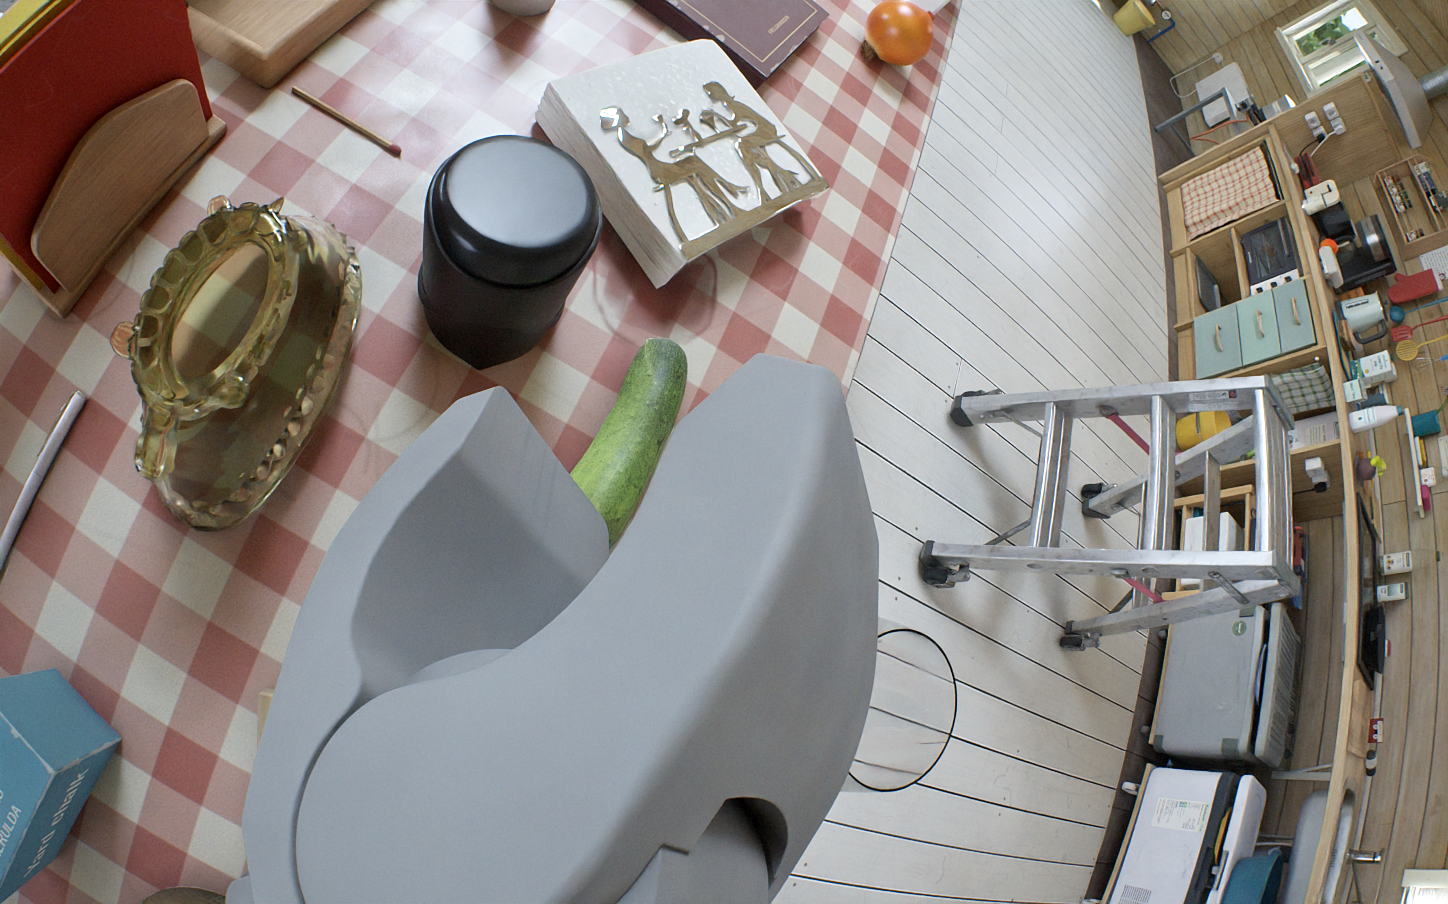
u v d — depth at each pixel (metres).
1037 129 2.307
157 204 0.297
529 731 0.073
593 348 0.425
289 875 0.065
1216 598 1.140
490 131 0.420
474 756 0.072
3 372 0.230
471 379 0.382
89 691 0.231
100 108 0.209
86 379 0.262
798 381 0.112
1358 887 1.045
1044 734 1.599
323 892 0.063
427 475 0.118
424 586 0.115
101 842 0.208
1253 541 1.790
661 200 0.423
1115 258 2.366
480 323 0.342
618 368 0.430
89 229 0.244
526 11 0.447
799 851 0.118
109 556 0.255
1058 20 2.877
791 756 0.096
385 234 0.372
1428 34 1.771
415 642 0.108
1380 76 1.774
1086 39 3.022
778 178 0.473
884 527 1.465
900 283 1.665
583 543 0.168
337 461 0.335
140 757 0.238
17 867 0.136
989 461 1.685
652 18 0.513
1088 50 2.972
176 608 0.271
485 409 0.136
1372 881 1.089
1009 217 2.016
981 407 1.542
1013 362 1.831
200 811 0.248
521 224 0.310
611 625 0.080
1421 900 0.872
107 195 0.245
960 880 1.369
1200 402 1.196
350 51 0.377
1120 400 1.307
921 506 1.533
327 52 0.368
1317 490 1.748
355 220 0.363
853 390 1.506
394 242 0.374
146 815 0.230
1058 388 1.924
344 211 0.361
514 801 0.067
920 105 0.666
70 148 0.203
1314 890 0.991
